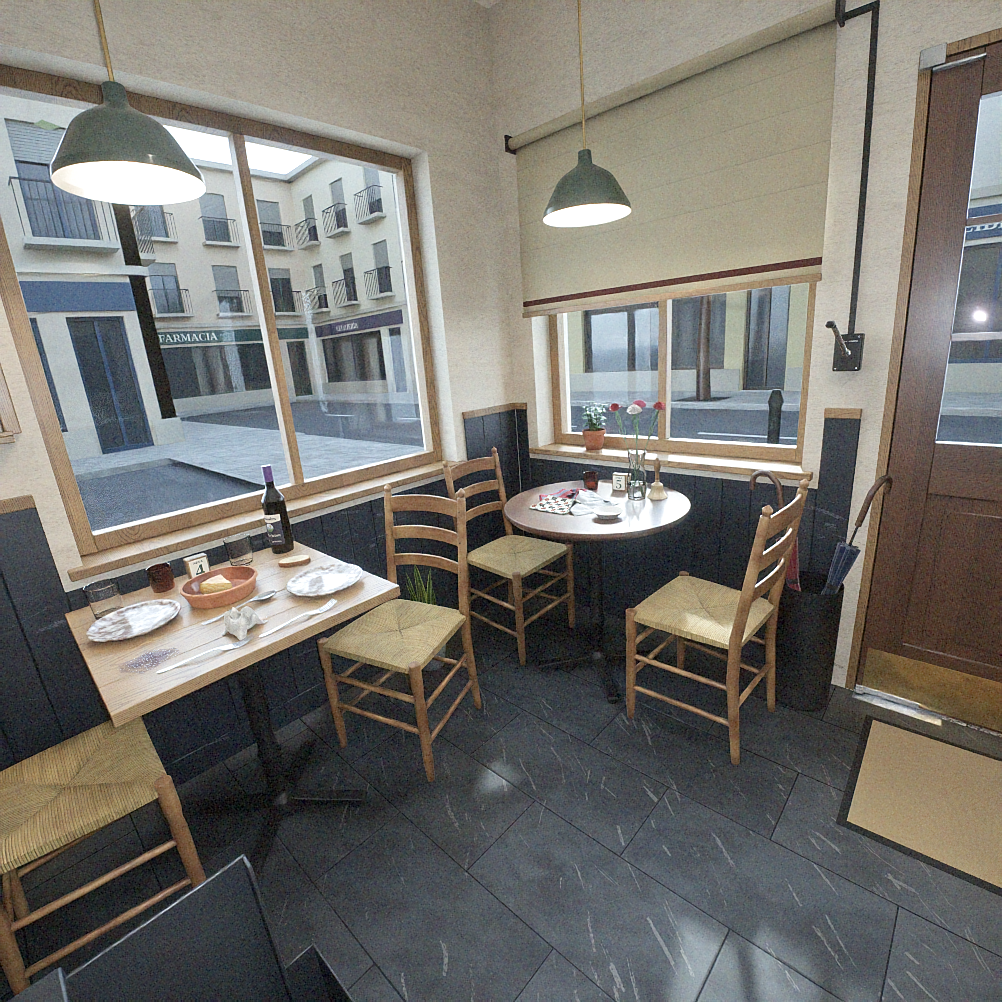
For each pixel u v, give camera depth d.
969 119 1.324
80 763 1.239
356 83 1.838
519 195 2.342
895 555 1.716
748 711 1.862
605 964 1.115
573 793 1.578
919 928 1.116
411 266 2.270
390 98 1.947
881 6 1.377
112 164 1.150
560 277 2.297
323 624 1.241
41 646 1.388
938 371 1.516
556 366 2.643
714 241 1.822
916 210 1.451
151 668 1.079
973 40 1.274
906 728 1.703
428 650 1.629
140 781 1.163
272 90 1.633
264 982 0.738
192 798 1.654
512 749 1.778
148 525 1.649
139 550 1.541
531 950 1.156
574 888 1.290
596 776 1.635
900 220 1.482
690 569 2.253
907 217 1.470
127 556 1.499
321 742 1.877
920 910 1.153
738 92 1.654
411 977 1.118
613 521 1.771
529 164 2.268
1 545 1.298
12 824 1.056
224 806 1.562
